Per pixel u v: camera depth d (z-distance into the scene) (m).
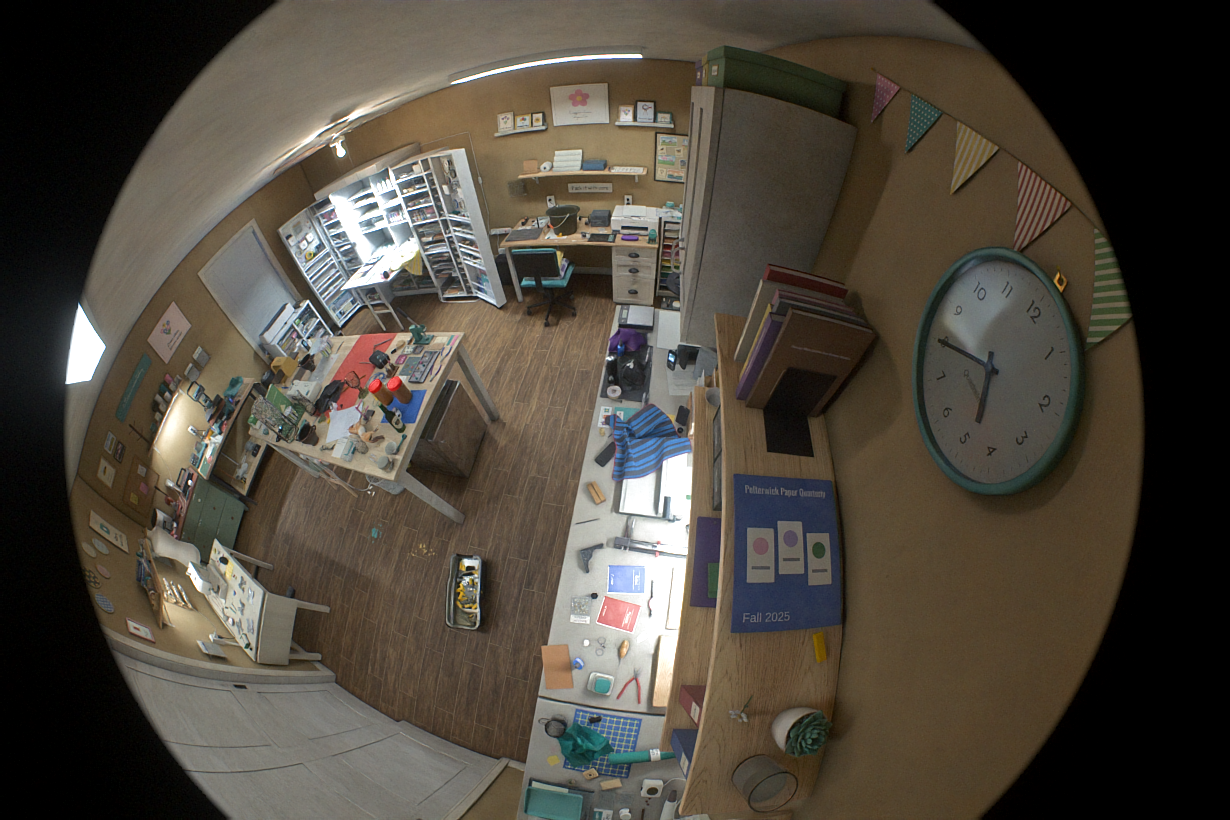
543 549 2.070
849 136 0.359
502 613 1.850
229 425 1.805
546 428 2.546
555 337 3.065
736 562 0.478
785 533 0.495
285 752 0.412
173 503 1.157
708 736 0.346
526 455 2.432
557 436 2.506
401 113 1.823
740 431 0.621
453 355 1.795
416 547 2.071
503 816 0.715
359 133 1.900
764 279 0.542
